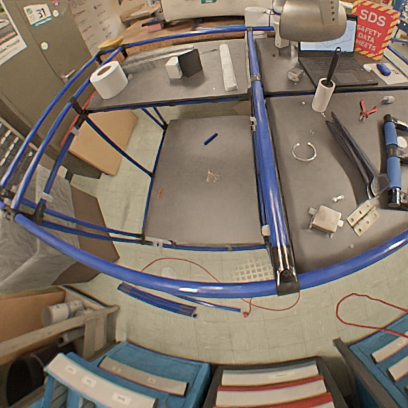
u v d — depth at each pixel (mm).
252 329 419
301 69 685
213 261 748
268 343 343
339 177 355
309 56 733
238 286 151
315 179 354
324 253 235
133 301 397
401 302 403
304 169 373
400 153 356
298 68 690
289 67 692
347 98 562
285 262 177
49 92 563
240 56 751
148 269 611
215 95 551
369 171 319
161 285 129
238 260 770
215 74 642
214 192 968
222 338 351
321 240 255
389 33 680
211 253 785
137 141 1351
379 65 716
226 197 951
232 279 673
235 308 517
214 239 754
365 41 798
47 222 169
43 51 472
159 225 758
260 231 808
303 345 320
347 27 692
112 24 1638
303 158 394
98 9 1291
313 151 409
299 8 193
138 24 1692
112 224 762
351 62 732
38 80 458
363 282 602
